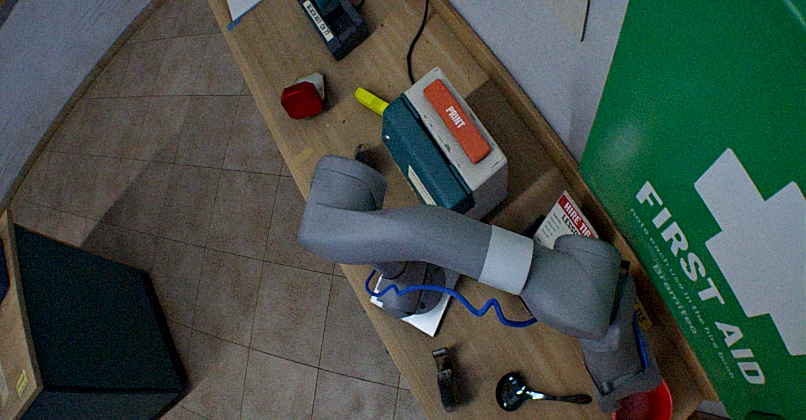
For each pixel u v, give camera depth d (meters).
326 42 0.990
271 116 1.024
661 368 0.748
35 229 2.367
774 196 0.182
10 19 1.732
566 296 0.370
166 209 2.119
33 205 2.421
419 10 1.007
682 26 0.190
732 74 0.173
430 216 0.365
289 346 1.840
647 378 0.524
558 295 0.372
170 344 1.919
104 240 2.181
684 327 0.386
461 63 0.957
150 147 2.234
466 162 0.723
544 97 0.768
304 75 1.005
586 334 0.374
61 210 2.327
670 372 0.742
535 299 0.379
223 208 2.044
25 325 1.080
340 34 1.018
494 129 0.911
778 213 0.184
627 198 0.372
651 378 0.528
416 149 0.745
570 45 0.571
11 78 1.971
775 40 0.135
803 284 0.183
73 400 1.214
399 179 0.928
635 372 0.521
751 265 0.231
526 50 0.718
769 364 0.252
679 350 0.729
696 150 0.236
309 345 1.824
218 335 1.915
